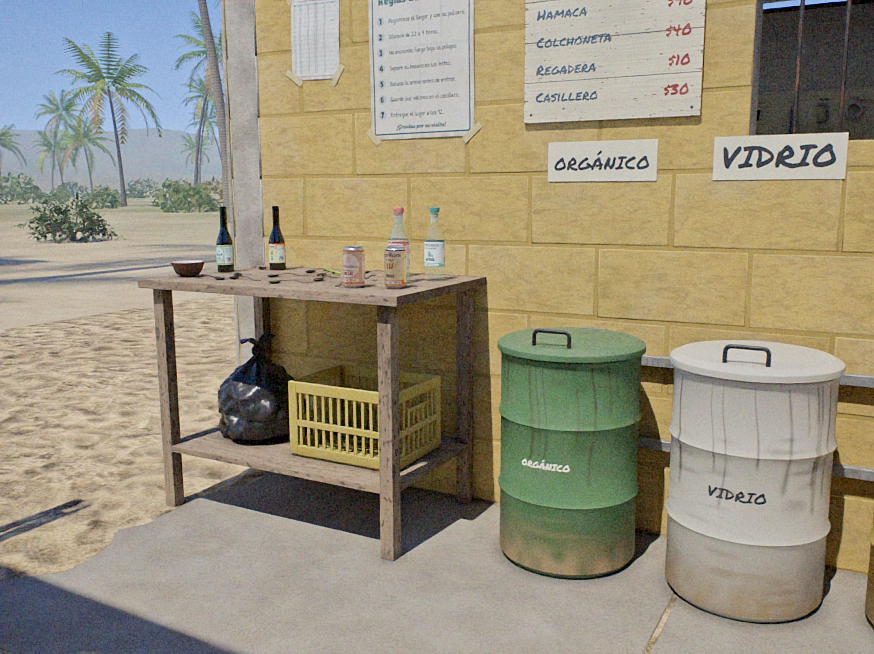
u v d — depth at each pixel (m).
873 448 2.225
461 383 2.742
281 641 1.956
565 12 2.439
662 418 2.493
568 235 2.550
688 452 2.071
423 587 2.219
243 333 3.255
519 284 2.655
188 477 3.074
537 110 2.525
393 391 2.303
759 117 6.107
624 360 2.184
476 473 2.835
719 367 1.966
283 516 2.709
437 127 2.709
